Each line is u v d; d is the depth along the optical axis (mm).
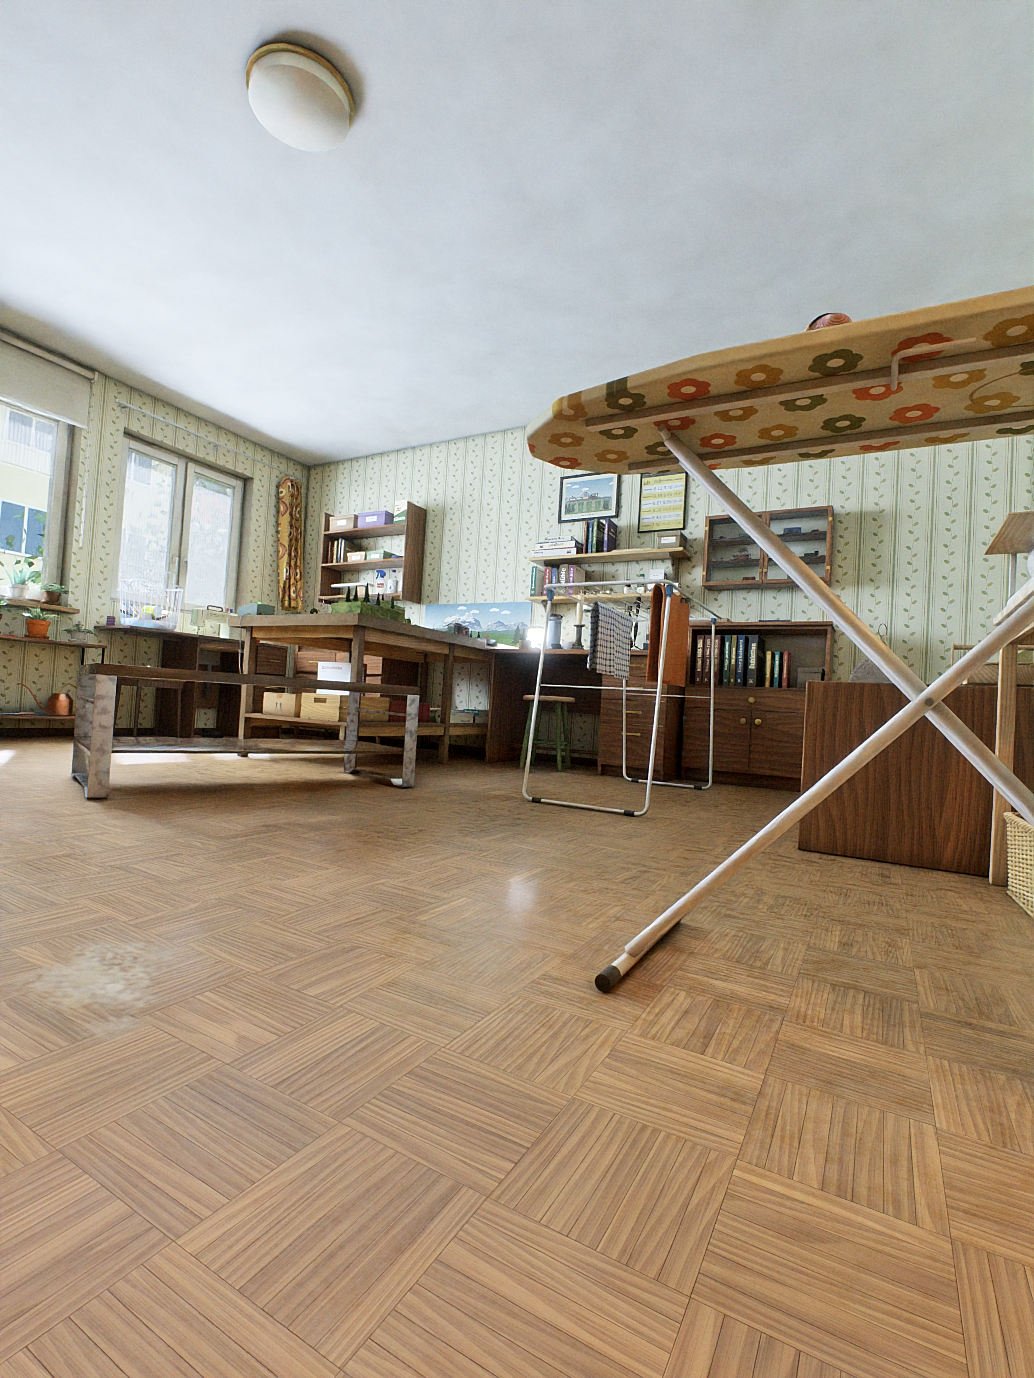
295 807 2167
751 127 2264
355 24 1989
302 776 2977
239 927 1045
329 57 2100
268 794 2402
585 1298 419
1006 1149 594
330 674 4019
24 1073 620
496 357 3912
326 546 5563
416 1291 417
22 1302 390
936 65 1998
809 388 864
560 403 1004
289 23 1995
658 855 1770
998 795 1647
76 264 3237
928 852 1791
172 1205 474
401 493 5435
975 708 1754
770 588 3947
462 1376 365
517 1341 388
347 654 4397
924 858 1795
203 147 2486
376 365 4090
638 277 3106
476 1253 450
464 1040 738
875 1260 461
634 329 3536
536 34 1990
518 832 1975
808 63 2023
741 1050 752
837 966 1031
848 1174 551
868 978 988
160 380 4451
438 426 4955
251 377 4339
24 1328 374
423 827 1963
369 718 3564
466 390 4353
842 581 3752
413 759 2802
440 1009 810
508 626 4848
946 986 973
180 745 2404
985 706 1743
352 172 2573
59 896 1135
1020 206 2520
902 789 1830
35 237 3048
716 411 972
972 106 2123
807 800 864
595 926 1158
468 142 2402
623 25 1946
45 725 4191
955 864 1759
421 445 5347
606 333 3591
